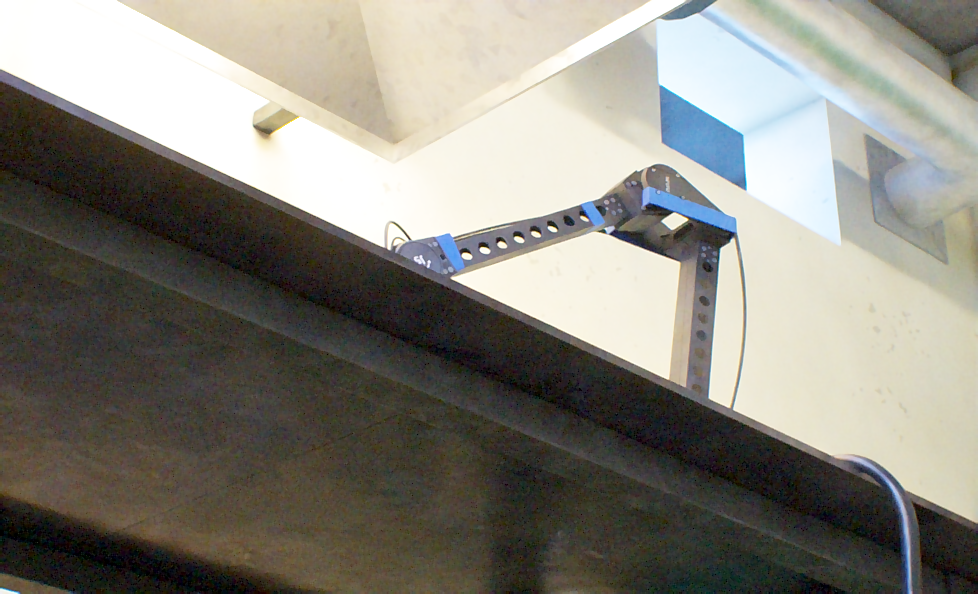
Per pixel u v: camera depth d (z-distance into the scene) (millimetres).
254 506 1576
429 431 1429
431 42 2247
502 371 1332
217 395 1380
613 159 2959
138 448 1471
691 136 4600
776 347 3067
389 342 1277
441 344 1296
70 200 1128
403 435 1437
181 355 1321
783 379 3040
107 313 1266
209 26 2179
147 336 1295
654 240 2126
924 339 3446
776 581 1709
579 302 2729
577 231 1990
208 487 1541
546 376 1338
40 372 1351
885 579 1599
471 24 2207
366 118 2327
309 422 1420
